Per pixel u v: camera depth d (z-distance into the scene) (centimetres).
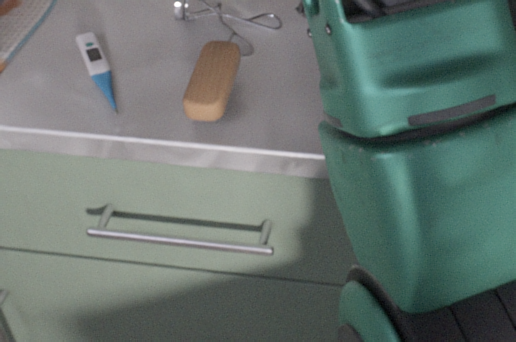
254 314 92.5
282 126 75.2
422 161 37.8
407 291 39.1
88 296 95.4
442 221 38.4
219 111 73.4
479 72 38.2
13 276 95.2
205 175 79.3
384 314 40.7
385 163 37.7
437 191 38.1
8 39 86.3
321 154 72.4
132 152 75.6
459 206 38.6
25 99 79.2
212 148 73.7
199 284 90.6
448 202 38.4
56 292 95.9
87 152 76.6
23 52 85.0
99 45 83.7
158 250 87.9
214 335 96.4
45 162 81.8
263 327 93.8
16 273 94.8
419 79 38.0
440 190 38.2
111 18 89.1
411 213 38.0
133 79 81.0
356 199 41.5
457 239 38.7
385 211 38.5
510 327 39.6
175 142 74.1
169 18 88.8
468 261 39.2
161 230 85.7
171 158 75.3
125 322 97.6
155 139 74.5
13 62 83.7
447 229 38.5
